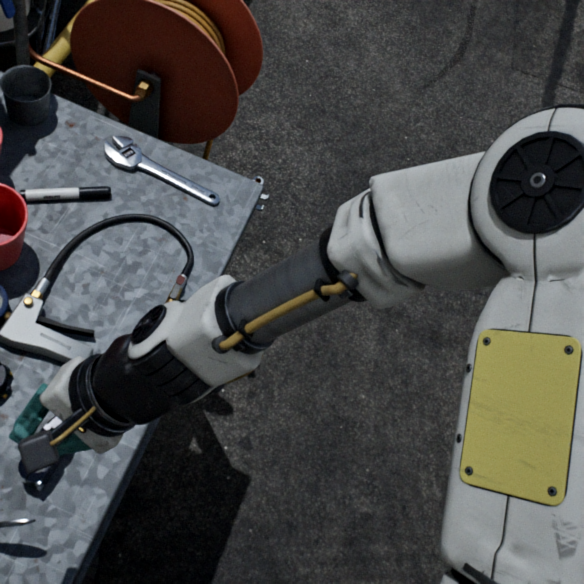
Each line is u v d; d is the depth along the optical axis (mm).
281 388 2000
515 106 2759
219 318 523
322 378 2038
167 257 1146
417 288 452
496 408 353
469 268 409
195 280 1135
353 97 2620
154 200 1196
